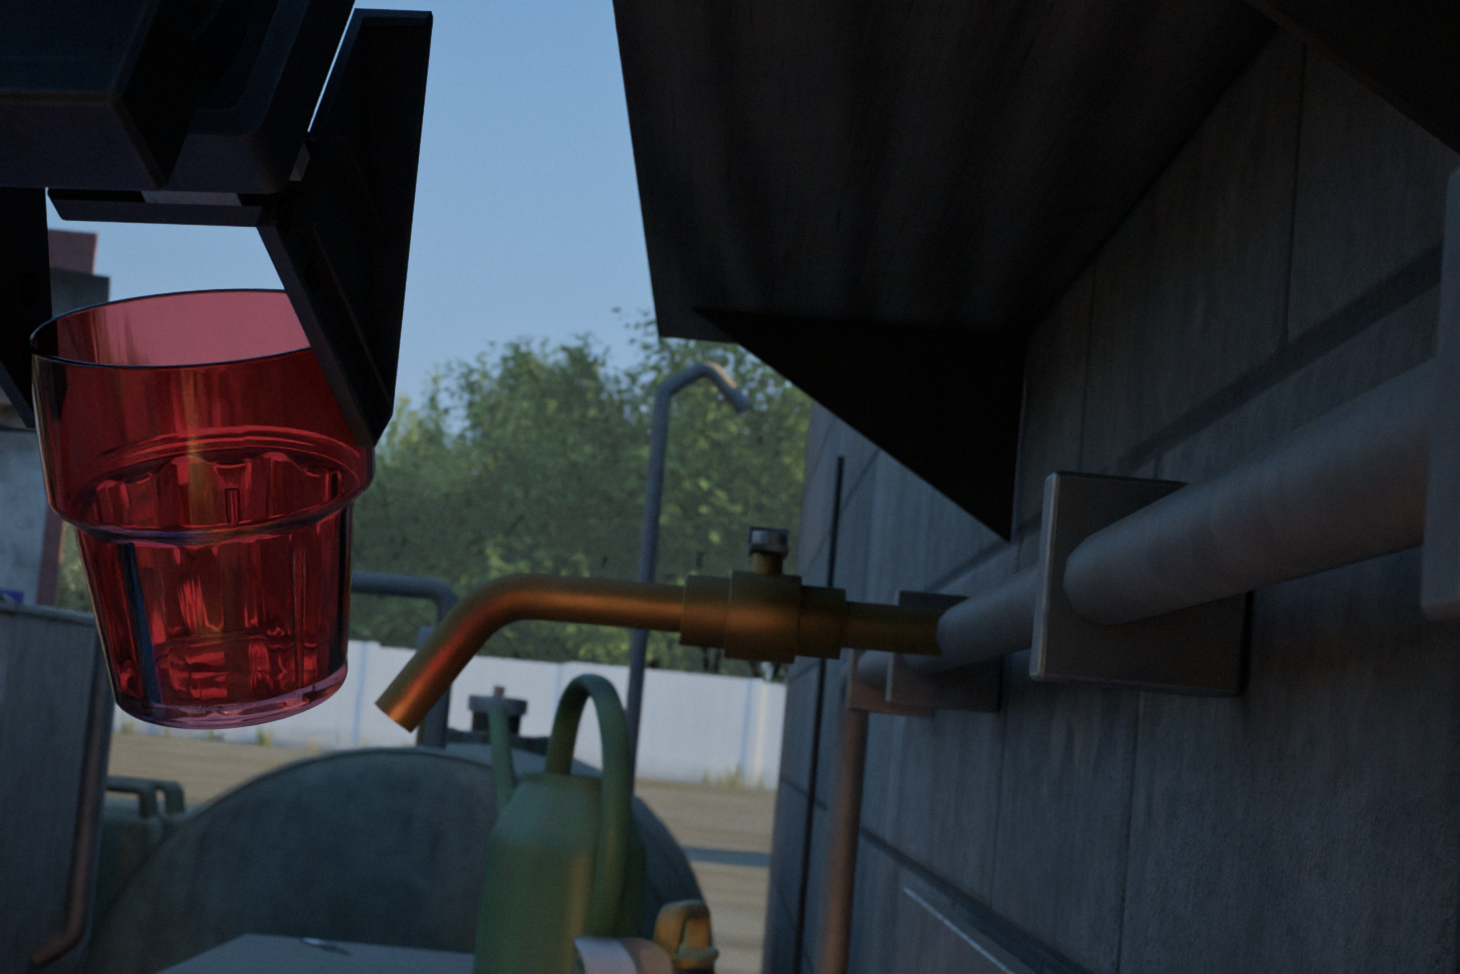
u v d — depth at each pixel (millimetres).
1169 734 821
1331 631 614
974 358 1326
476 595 1108
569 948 2239
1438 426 323
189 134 517
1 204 592
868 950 2124
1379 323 601
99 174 447
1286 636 663
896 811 1959
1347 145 643
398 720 1101
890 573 2307
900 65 820
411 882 3210
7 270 597
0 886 3242
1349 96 646
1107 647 705
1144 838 849
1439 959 501
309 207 555
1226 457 767
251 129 514
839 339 1327
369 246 591
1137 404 952
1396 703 550
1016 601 813
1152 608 617
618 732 2250
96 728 3460
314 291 560
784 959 4007
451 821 3243
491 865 2322
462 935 3198
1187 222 877
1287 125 722
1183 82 810
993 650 954
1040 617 709
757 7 770
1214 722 748
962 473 1320
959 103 861
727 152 966
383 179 589
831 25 782
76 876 3441
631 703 4743
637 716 4742
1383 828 551
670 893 3514
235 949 2473
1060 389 1185
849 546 3081
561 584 1107
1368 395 399
